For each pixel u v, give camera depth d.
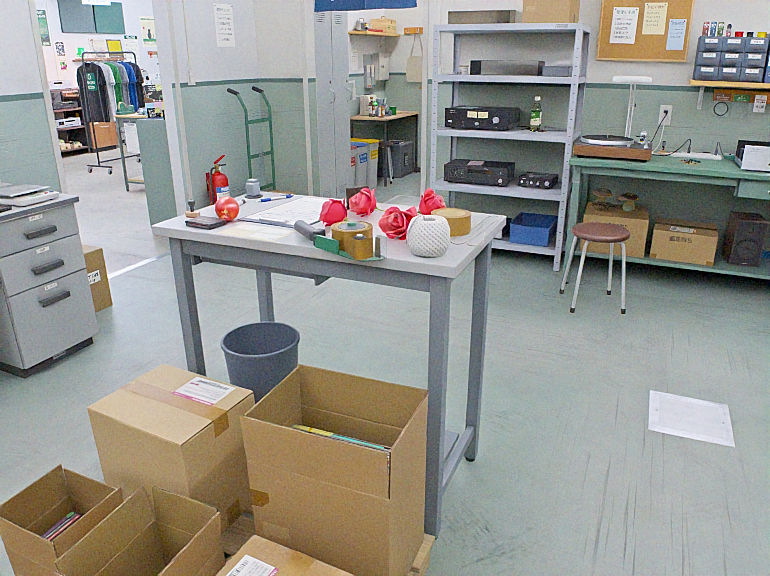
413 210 1.468
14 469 1.914
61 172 3.183
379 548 1.232
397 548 1.283
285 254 1.518
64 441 2.067
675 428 2.137
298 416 1.495
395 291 3.439
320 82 4.730
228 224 1.631
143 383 1.588
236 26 4.346
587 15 3.587
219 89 4.286
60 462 1.955
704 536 1.637
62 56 8.630
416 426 1.285
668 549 1.596
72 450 2.019
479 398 1.883
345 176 5.371
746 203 3.574
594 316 3.096
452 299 3.322
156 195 4.413
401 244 1.448
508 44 3.838
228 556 1.587
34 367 2.519
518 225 3.800
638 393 2.372
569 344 2.791
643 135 3.294
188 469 1.372
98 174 7.127
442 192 4.382
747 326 2.966
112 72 6.938
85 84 6.864
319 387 1.457
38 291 2.435
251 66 4.584
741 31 3.152
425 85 4.151
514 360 2.646
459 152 4.225
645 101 3.619
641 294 3.385
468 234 1.530
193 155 4.143
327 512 1.254
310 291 3.441
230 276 3.683
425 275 1.372
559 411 2.257
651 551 1.592
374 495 1.185
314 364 2.616
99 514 1.271
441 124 4.209
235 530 1.540
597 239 2.984
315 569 1.148
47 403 2.300
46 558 1.202
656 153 3.524
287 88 4.615
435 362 1.430
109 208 5.429
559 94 3.815
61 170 3.181
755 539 1.618
